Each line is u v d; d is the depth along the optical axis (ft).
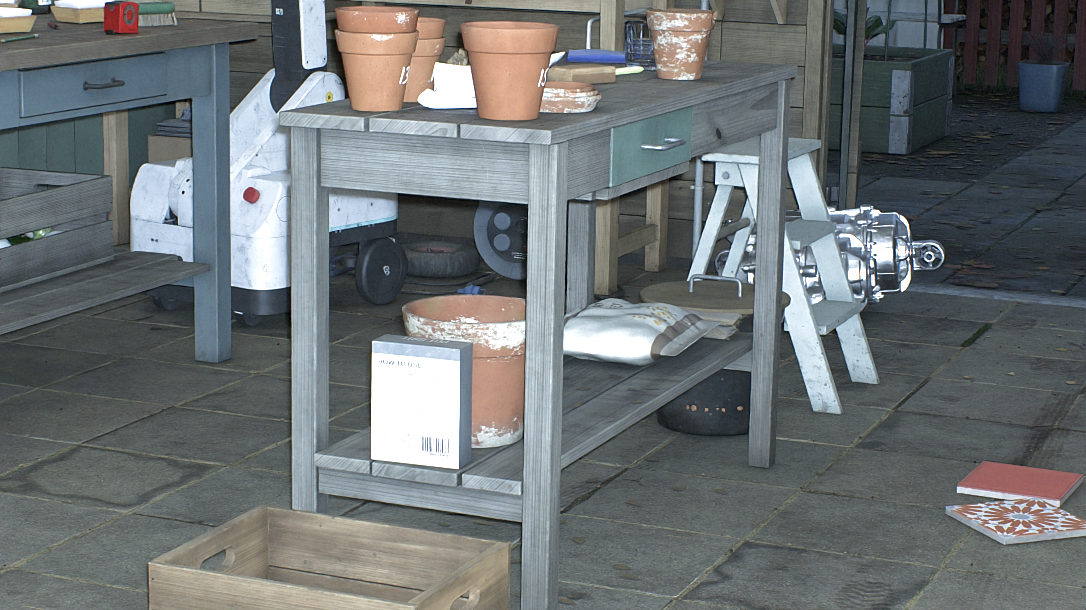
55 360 17.041
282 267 18.185
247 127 19.130
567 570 12.254
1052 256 22.528
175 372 16.737
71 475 13.923
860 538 12.938
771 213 14.082
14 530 12.762
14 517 13.008
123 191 22.056
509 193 10.718
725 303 15.053
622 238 20.352
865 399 16.327
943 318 19.326
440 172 10.846
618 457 14.597
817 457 14.704
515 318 11.912
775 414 14.415
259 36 22.846
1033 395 16.557
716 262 20.190
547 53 10.780
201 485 13.746
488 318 11.976
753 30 20.729
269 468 14.175
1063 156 30.440
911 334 18.635
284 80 19.216
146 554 12.384
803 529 13.092
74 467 14.106
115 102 15.464
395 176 10.949
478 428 11.468
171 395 16.032
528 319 10.750
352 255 21.642
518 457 11.342
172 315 18.791
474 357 11.305
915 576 12.265
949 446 15.053
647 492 13.804
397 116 10.865
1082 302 20.089
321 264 11.226
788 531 13.047
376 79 10.991
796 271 15.791
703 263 16.134
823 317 16.160
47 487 13.646
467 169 10.785
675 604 11.754
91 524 12.906
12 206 15.644
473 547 10.635
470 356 11.118
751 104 13.434
